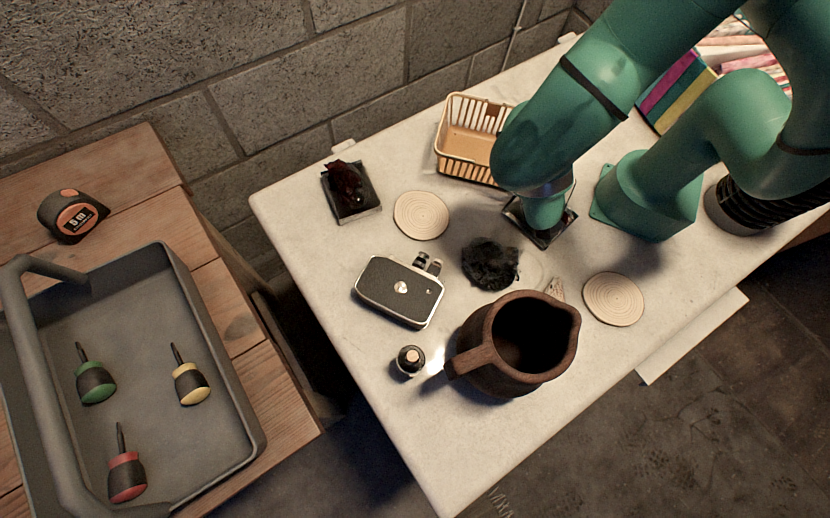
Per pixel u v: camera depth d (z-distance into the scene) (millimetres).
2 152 614
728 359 1495
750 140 455
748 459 1366
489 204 706
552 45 1292
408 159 732
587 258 677
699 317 672
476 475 543
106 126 671
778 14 312
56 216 553
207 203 964
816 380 1485
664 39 322
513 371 430
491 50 1120
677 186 602
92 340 547
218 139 826
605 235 696
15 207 620
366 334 607
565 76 348
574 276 663
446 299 635
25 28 510
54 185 638
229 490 494
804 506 1322
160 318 564
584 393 592
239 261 1058
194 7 600
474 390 585
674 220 630
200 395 506
